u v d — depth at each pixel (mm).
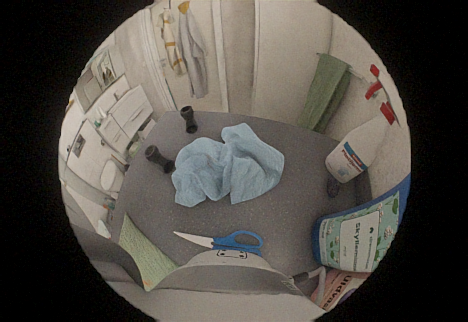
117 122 759
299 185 179
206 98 1230
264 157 164
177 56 701
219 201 172
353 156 117
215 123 259
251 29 411
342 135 251
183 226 150
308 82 402
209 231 147
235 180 163
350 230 55
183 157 177
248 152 186
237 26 400
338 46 110
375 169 100
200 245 135
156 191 178
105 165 732
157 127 270
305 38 199
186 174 149
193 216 159
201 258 59
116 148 823
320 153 211
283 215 156
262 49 334
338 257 54
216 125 255
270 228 147
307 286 72
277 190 177
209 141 219
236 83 906
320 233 108
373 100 79
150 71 766
